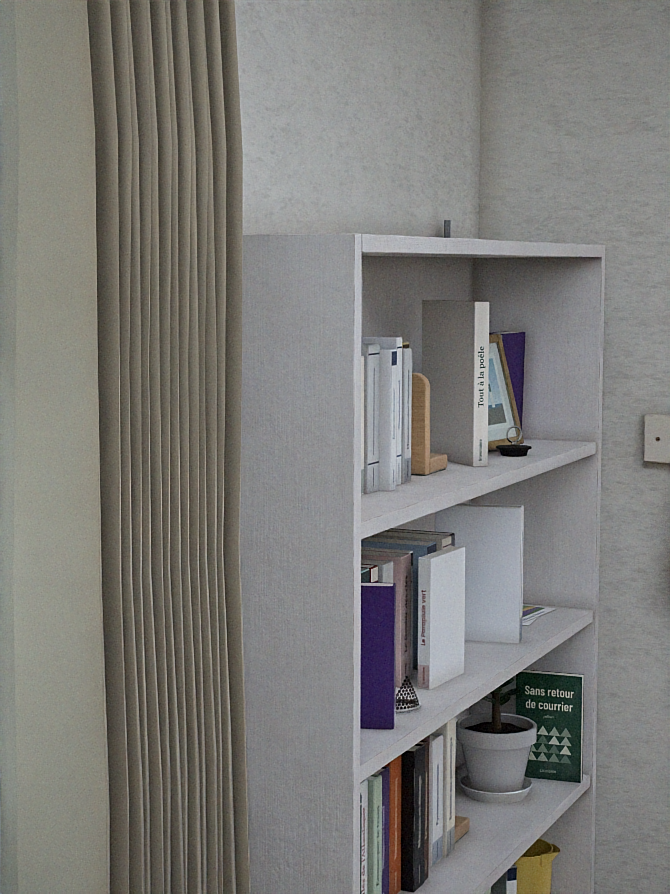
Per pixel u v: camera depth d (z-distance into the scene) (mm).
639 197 2742
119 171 1516
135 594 1568
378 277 2408
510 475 2320
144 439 1569
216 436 1702
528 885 2699
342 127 2335
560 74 2778
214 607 1703
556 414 2734
